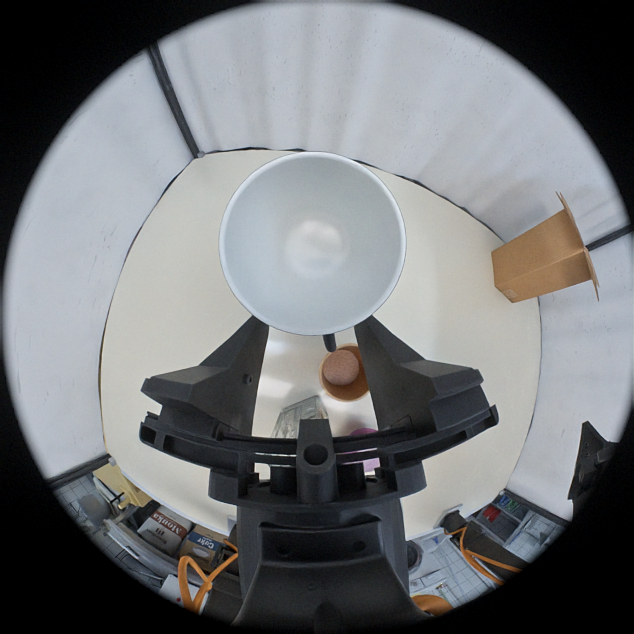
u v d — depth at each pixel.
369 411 0.244
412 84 0.100
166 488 0.161
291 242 0.142
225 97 0.151
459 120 0.136
